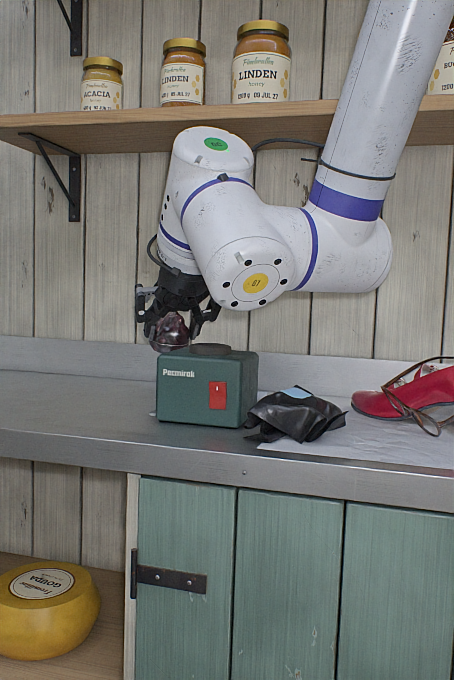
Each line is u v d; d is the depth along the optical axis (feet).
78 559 4.011
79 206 3.778
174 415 2.627
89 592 3.166
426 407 2.715
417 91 2.044
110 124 3.011
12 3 3.801
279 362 3.516
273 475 2.166
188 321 3.668
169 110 2.909
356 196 2.193
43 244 3.885
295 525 2.175
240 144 2.404
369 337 3.391
